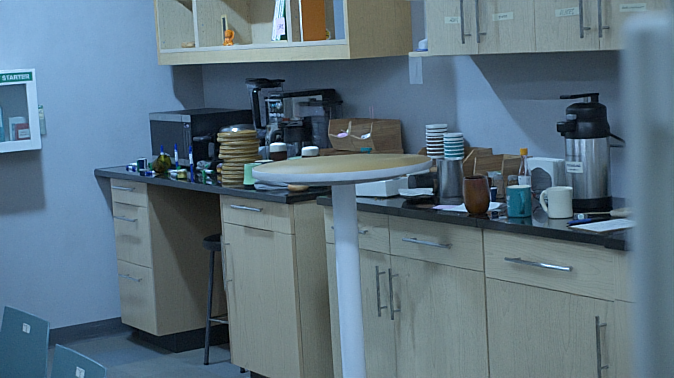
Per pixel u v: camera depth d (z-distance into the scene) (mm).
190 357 6384
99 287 6885
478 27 4521
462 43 4599
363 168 4093
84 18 6742
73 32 6715
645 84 553
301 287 5251
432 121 5419
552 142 4813
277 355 5416
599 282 3828
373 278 4848
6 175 6570
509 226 4112
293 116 5798
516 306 4161
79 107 6759
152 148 6901
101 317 6903
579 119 4272
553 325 4021
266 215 5361
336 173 4006
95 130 6816
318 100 5869
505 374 4247
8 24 6525
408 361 4715
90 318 6869
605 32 4058
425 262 4558
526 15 4358
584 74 4631
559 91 4750
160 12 6798
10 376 3719
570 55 4681
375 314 4864
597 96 4337
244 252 5560
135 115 6934
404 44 5453
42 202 6683
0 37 6507
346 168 4124
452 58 5259
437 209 4515
